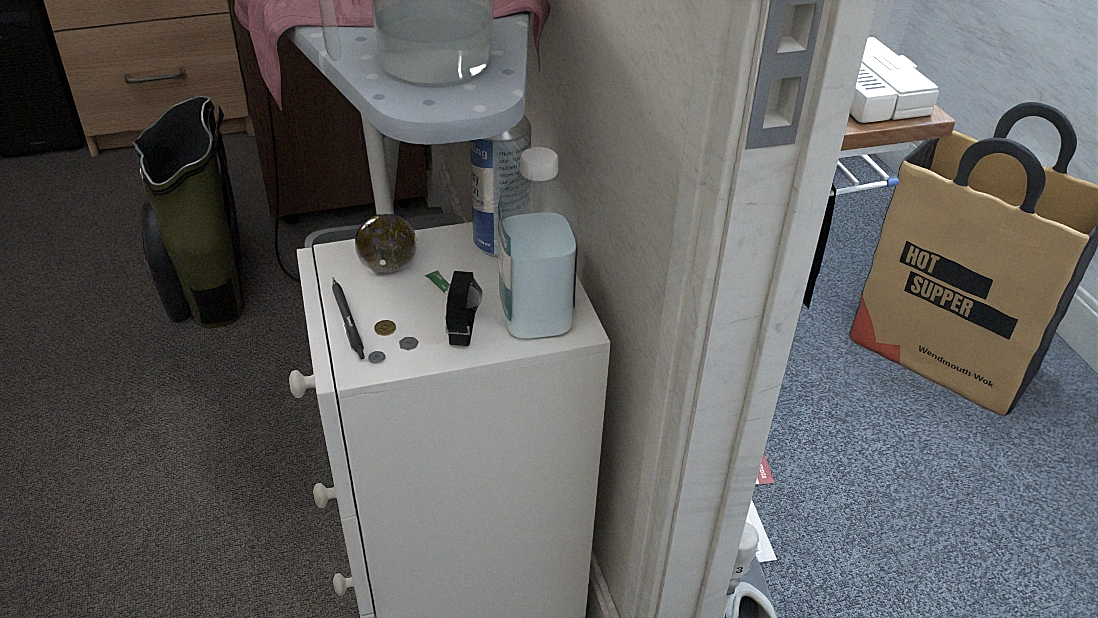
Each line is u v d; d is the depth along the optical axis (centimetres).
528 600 127.0
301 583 145.3
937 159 178.7
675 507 98.7
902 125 87.2
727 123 70.0
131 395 174.9
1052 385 182.7
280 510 155.8
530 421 104.3
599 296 113.8
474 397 99.5
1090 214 163.7
